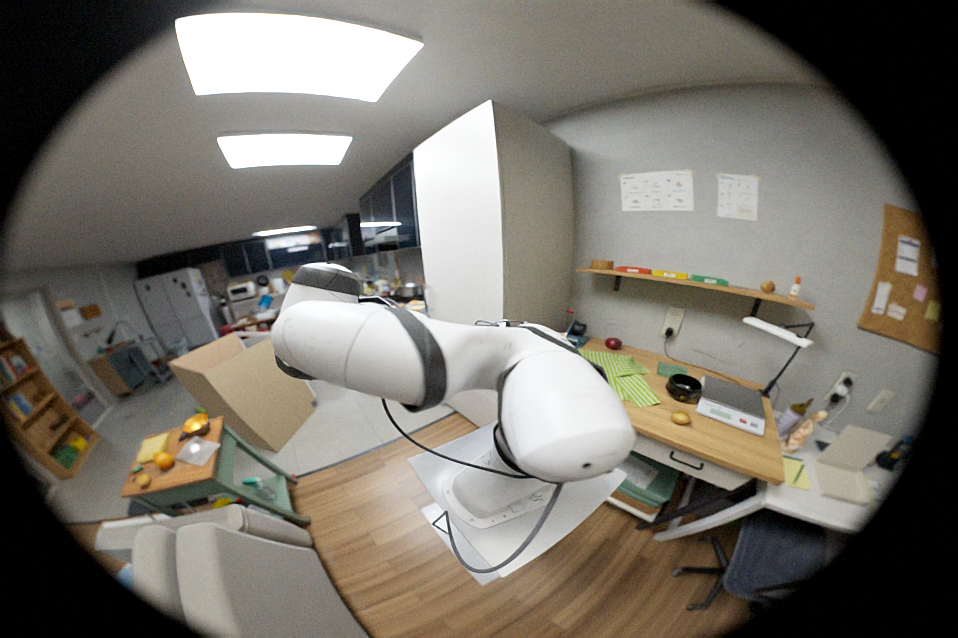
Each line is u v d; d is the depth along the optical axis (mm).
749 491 319
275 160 823
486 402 1118
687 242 598
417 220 1392
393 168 1406
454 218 816
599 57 228
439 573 413
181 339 2296
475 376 227
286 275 4062
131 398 1055
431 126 841
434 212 898
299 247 3824
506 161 574
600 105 515
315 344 163
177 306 2346
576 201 881
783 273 342
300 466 956
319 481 873
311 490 799
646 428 441
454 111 699
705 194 461
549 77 399
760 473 174
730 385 468
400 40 193
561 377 165
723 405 402
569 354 204
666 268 704
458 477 312
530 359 206
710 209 475
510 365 220
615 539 473
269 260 3524
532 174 664
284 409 1202
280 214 2160
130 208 504
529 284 852
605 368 762
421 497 842
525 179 652
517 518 254
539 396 154
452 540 188
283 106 413
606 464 106
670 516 376
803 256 262
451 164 702
